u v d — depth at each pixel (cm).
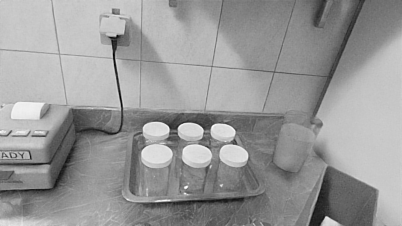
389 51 57.9
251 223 49.7
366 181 62.8
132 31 62.9
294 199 57.6
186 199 48.1
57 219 44.2
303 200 57.8
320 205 28.8
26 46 59.9
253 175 58.2
